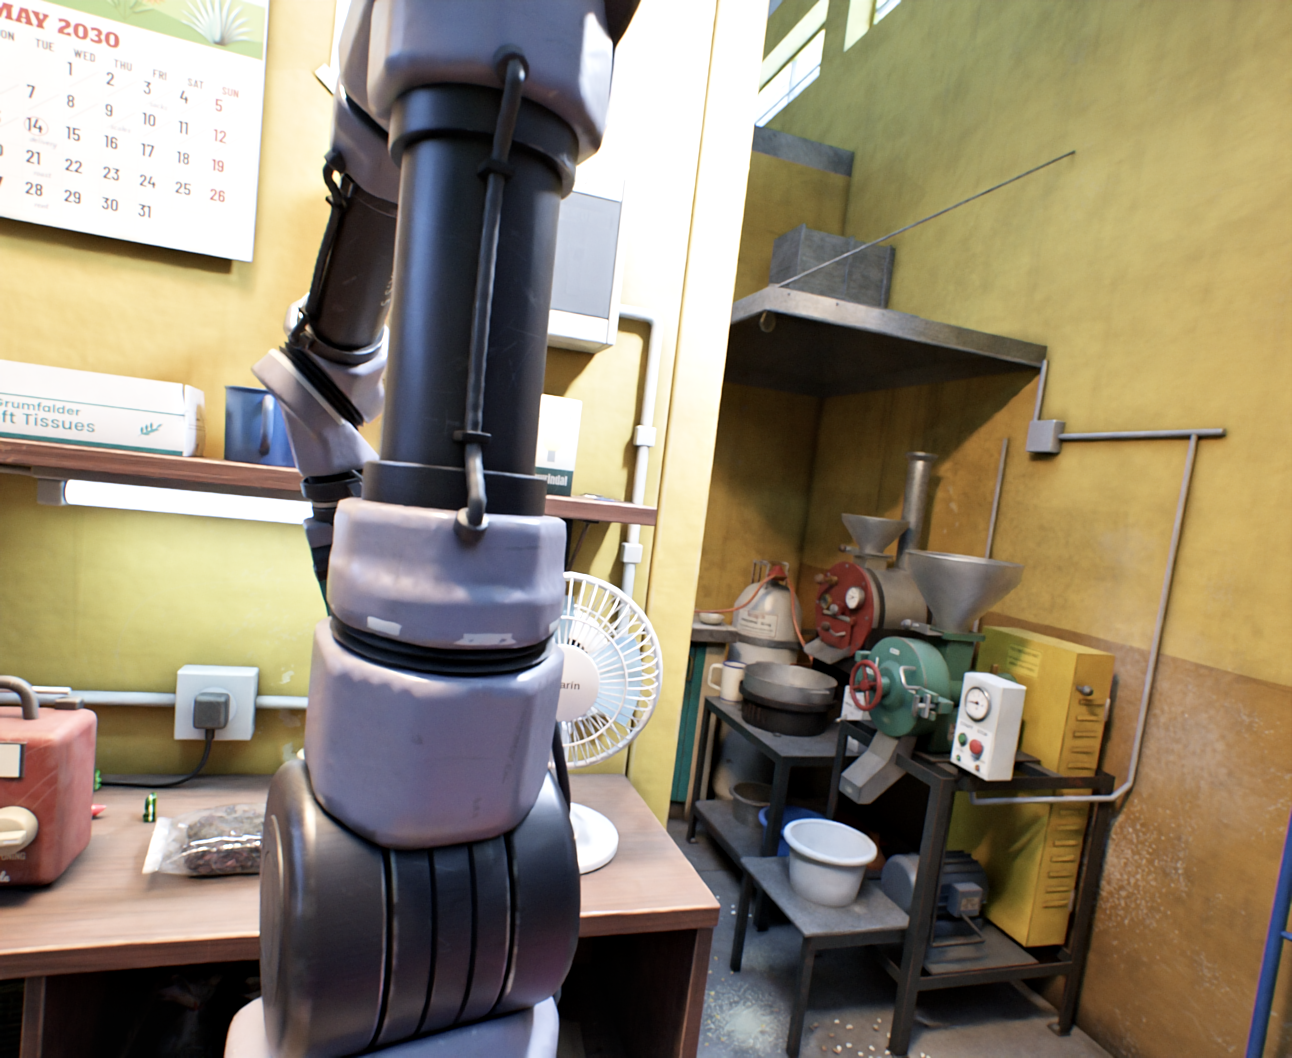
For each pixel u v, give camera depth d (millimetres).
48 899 657
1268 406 1829
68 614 876
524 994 337
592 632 860
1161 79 2168
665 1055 829
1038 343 2510
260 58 849
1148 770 2037
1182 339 2043
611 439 1038
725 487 3696
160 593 901
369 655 294
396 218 457
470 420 293
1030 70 2637
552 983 342
